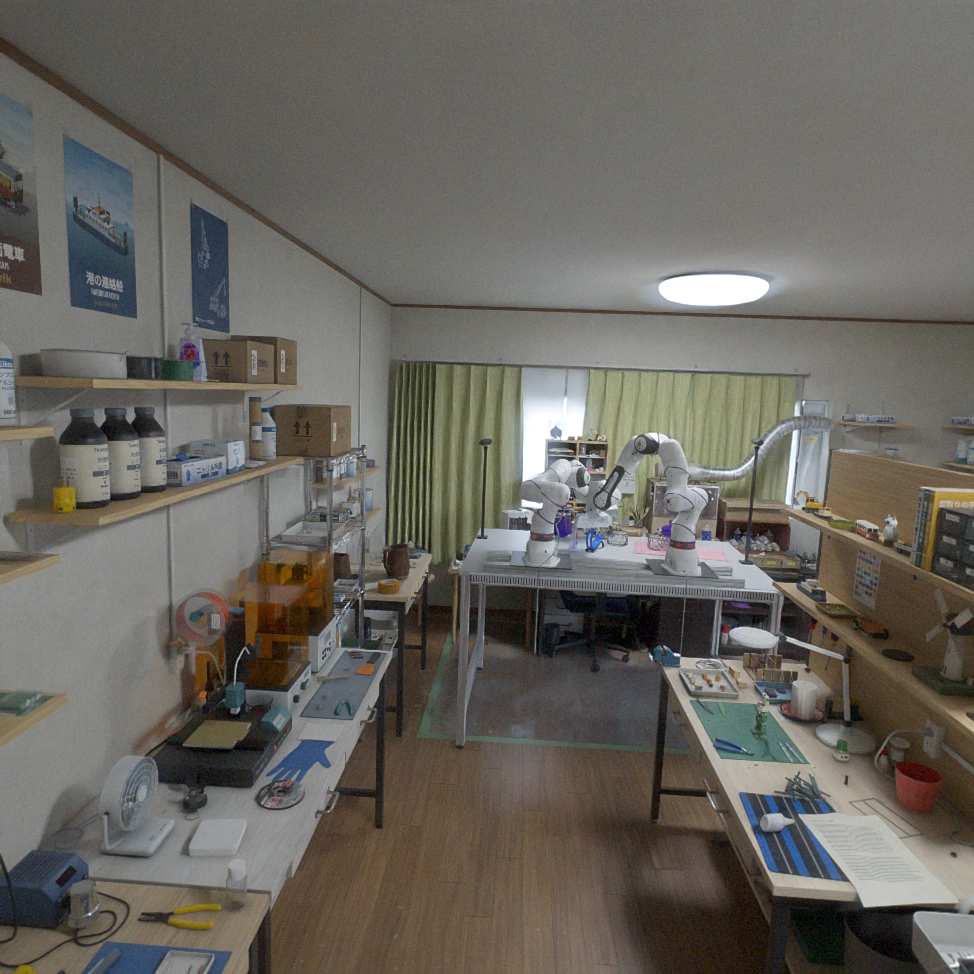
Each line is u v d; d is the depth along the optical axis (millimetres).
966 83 1296
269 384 2166
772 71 1278
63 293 1473
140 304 1769
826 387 4954
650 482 4832
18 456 1362
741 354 4956
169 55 1305
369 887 2393
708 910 2346
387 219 2518
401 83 1387
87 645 1612
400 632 3350
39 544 1434
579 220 2427
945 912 1480
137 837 1486
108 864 1433
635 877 2493
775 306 4431
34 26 1215
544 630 4927
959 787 1772
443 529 5210
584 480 3450
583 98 1425
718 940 2217
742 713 2273
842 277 3328
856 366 4922
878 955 1647
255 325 2528
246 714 1990
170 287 1913
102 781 1696
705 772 2066
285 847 1506
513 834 2709
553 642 4574
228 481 1892
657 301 4406
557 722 3645
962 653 1713
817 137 1587
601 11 1100
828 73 1277
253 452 2298
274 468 2243
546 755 3309
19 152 1327
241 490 2468
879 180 1874
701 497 3170
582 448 4828
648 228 2505
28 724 1201
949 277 3225
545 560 3158
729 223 2390
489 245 2902
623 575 3147
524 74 1328
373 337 4503
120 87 1458
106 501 1419
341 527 2867
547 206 2261
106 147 1598
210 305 2157
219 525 2298
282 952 2106
